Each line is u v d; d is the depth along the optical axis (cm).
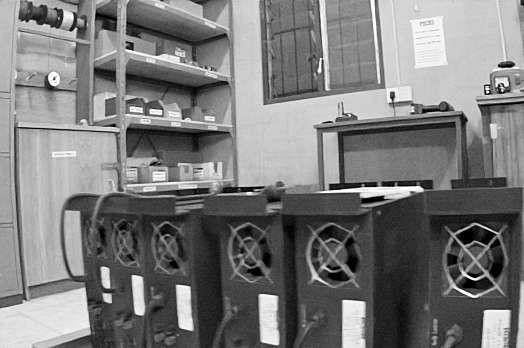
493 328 51.2
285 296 68.3
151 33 336.4
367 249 61.7
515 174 182.4
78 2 271.2
